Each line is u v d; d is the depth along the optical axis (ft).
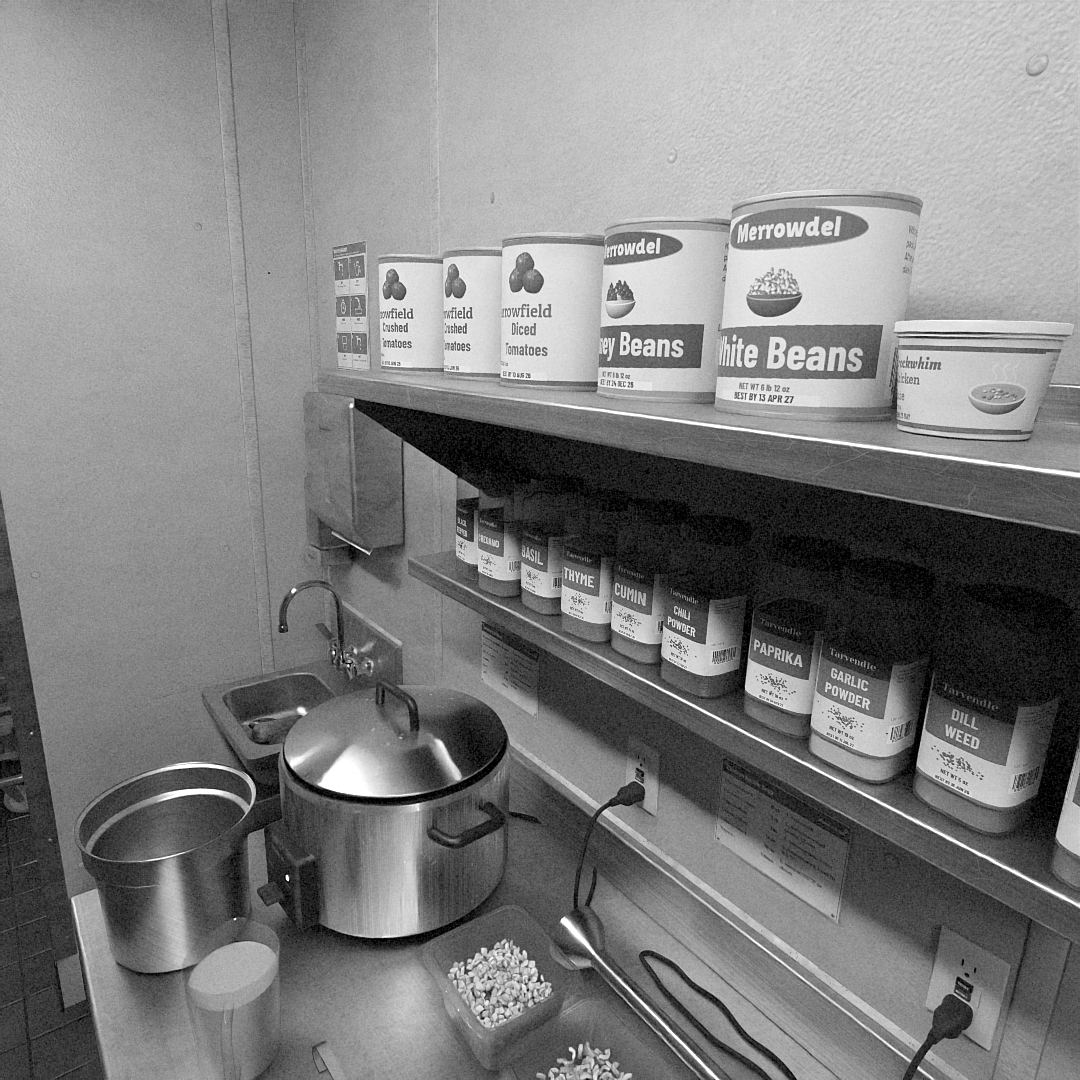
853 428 1.868
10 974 6.973
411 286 3.700
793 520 2.976
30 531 5.665
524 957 3.352
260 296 6.280
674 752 3.708
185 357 6.039
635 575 3.061
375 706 4.027
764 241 2.006
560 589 3.608
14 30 4.966
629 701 3.928
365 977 3.486
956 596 2.509
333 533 6.270
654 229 2.385
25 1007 6.648
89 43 5.218
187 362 6.056
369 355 5.824
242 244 6.099
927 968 2.780
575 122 3.652
